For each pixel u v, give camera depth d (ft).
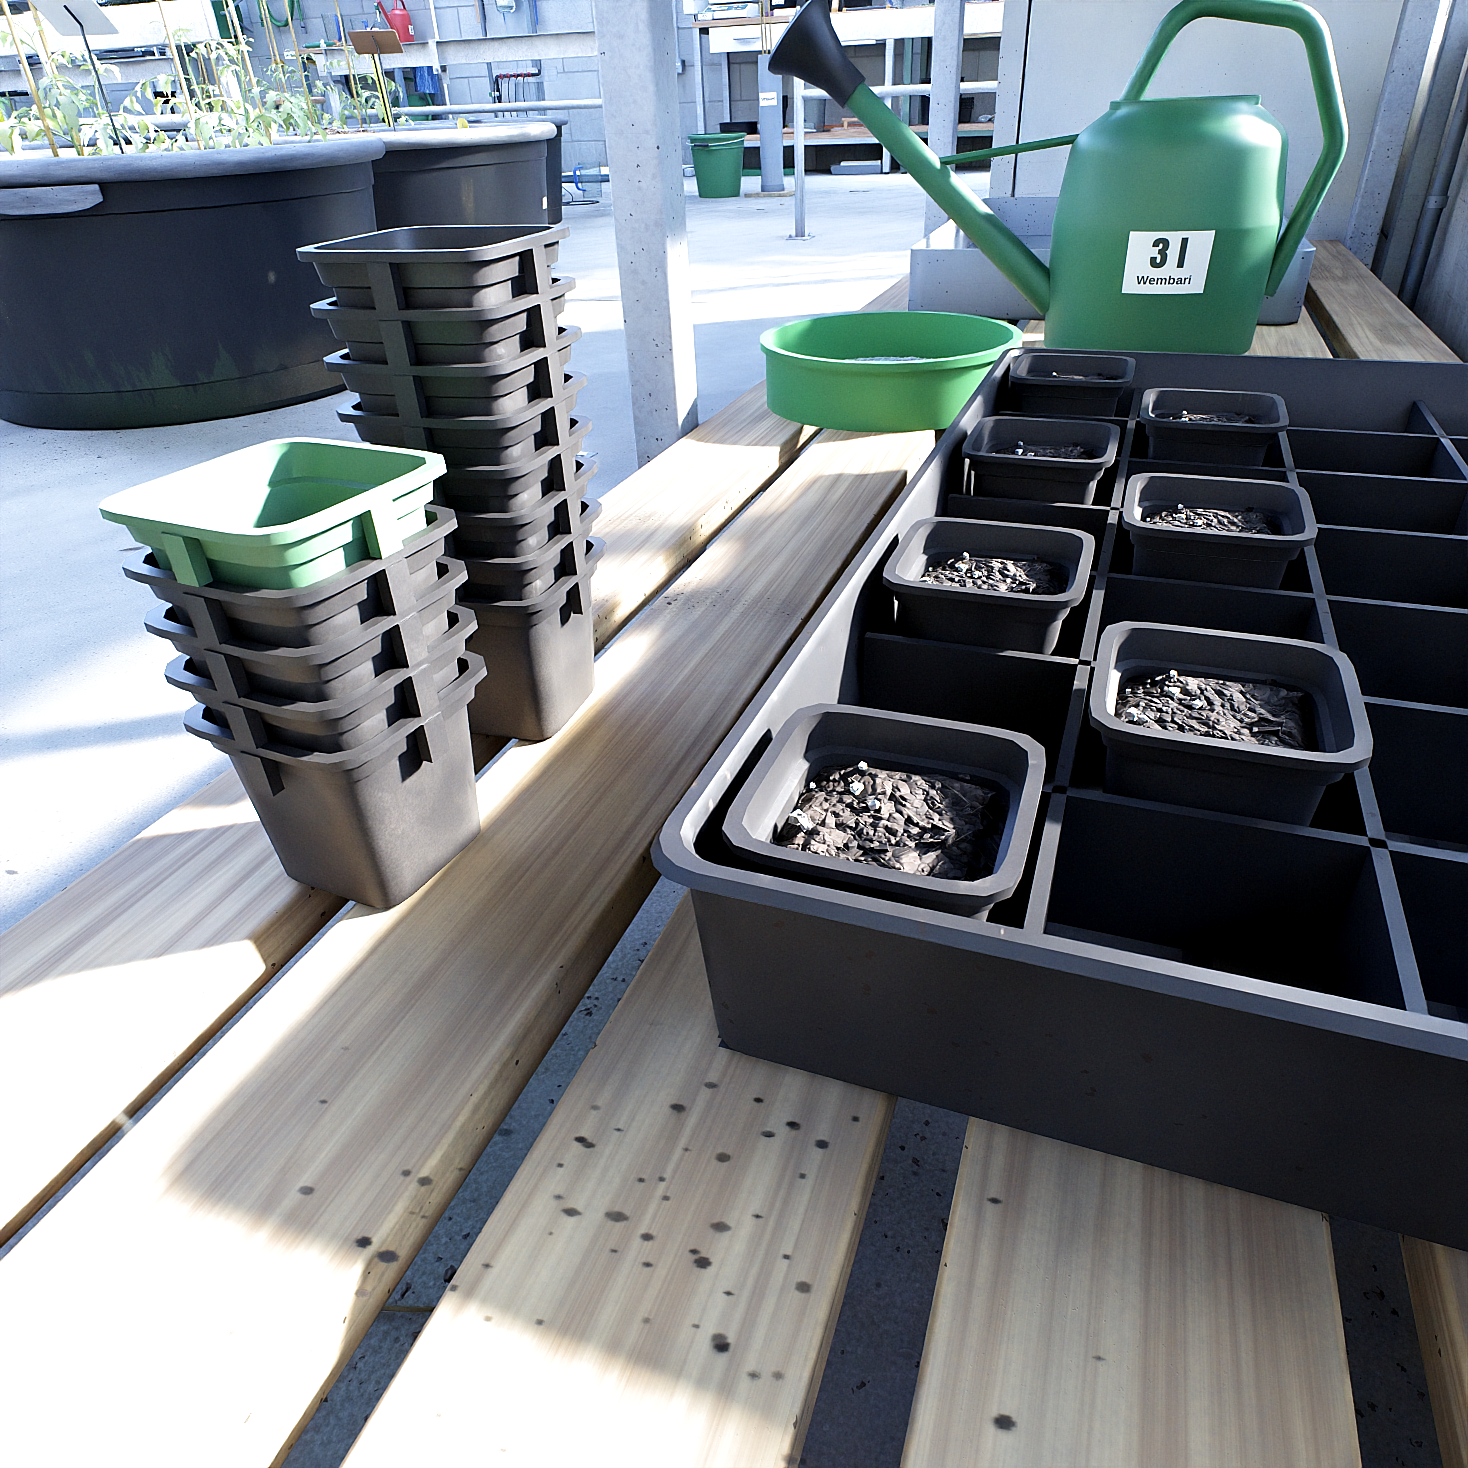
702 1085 0.855
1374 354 2.966
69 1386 0.669
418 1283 1.390
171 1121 0.843
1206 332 2.921
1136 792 0.931
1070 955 0.652
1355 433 1.789
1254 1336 0.668
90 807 2.390
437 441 1.105
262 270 5.209
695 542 1.995
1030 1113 0.776
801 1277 0.713
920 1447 0.621
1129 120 2.756
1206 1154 0.733
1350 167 5.009
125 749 2.606
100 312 4.969
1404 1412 1.213
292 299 5.390
